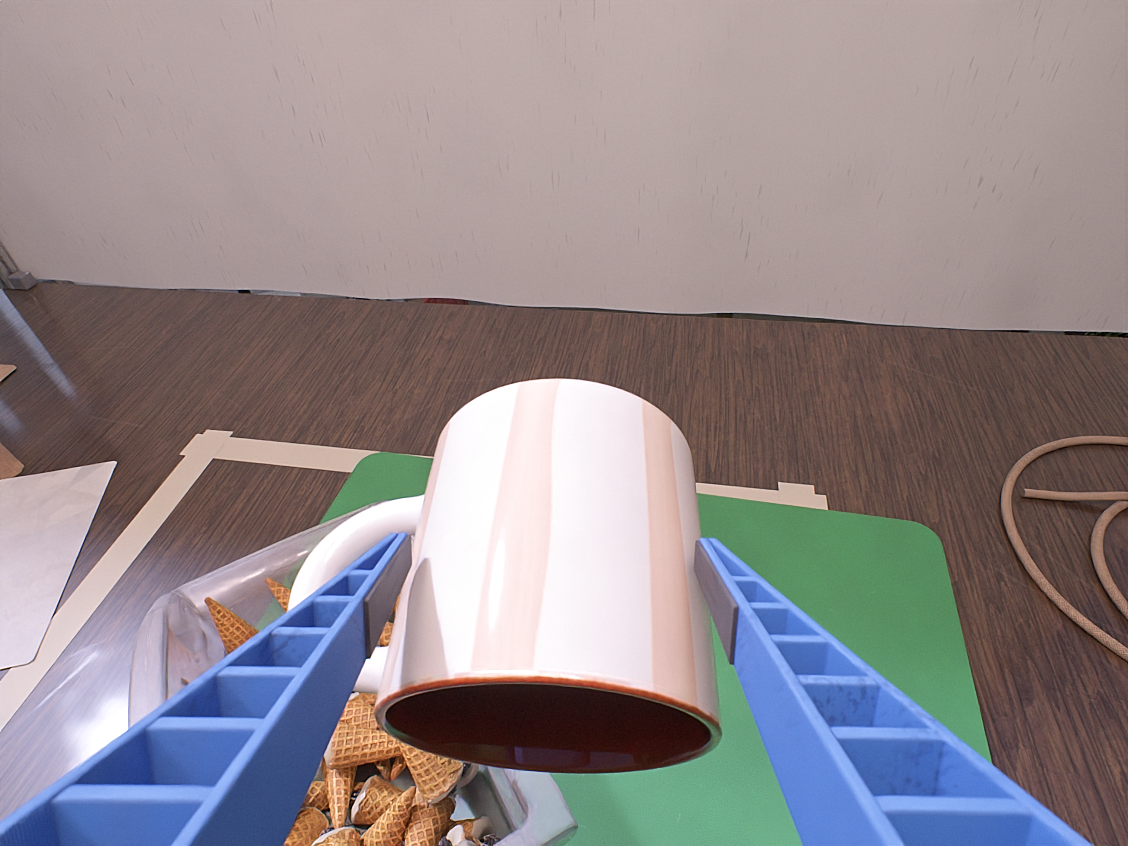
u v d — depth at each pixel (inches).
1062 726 15.40
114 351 29.10
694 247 26.63
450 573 6.06
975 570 18.55
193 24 24.49
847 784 3.09
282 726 3.52
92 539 21.24
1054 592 17.62
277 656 4.42
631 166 24.96
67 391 27.14
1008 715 15.64
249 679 3.90
